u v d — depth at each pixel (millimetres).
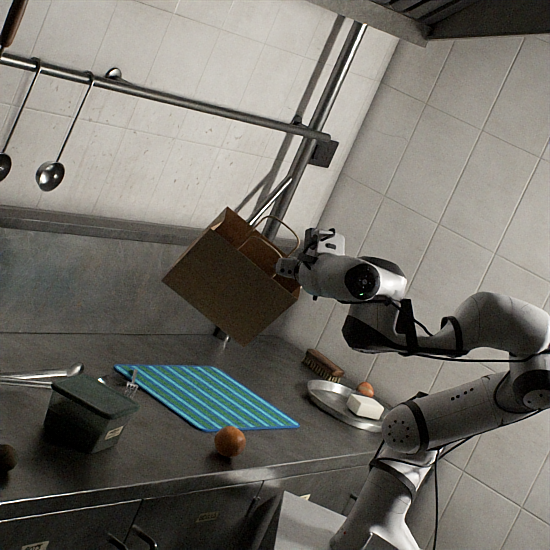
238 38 3572
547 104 3926
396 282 2704
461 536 4007
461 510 4010
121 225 3434
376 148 4210
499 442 3958
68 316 3483
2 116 3050
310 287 2738
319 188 4218
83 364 3211
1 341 3259
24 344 3305
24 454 2711
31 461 2693
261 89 3752
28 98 3086
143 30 3277
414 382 4108
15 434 2784
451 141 4079
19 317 3338
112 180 3442
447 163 4082
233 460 3151
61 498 2615
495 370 3974
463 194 4051
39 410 2955
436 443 2995
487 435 3978
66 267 3389
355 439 3670
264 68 3719
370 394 4046
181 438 3147
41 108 3132
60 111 3185
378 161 4204
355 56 4037
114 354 3511
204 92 3565
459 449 4022
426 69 4132
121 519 2832
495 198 3997
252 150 3851
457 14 3863
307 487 3443
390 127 4188
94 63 3199
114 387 3282
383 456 3098
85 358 3391
